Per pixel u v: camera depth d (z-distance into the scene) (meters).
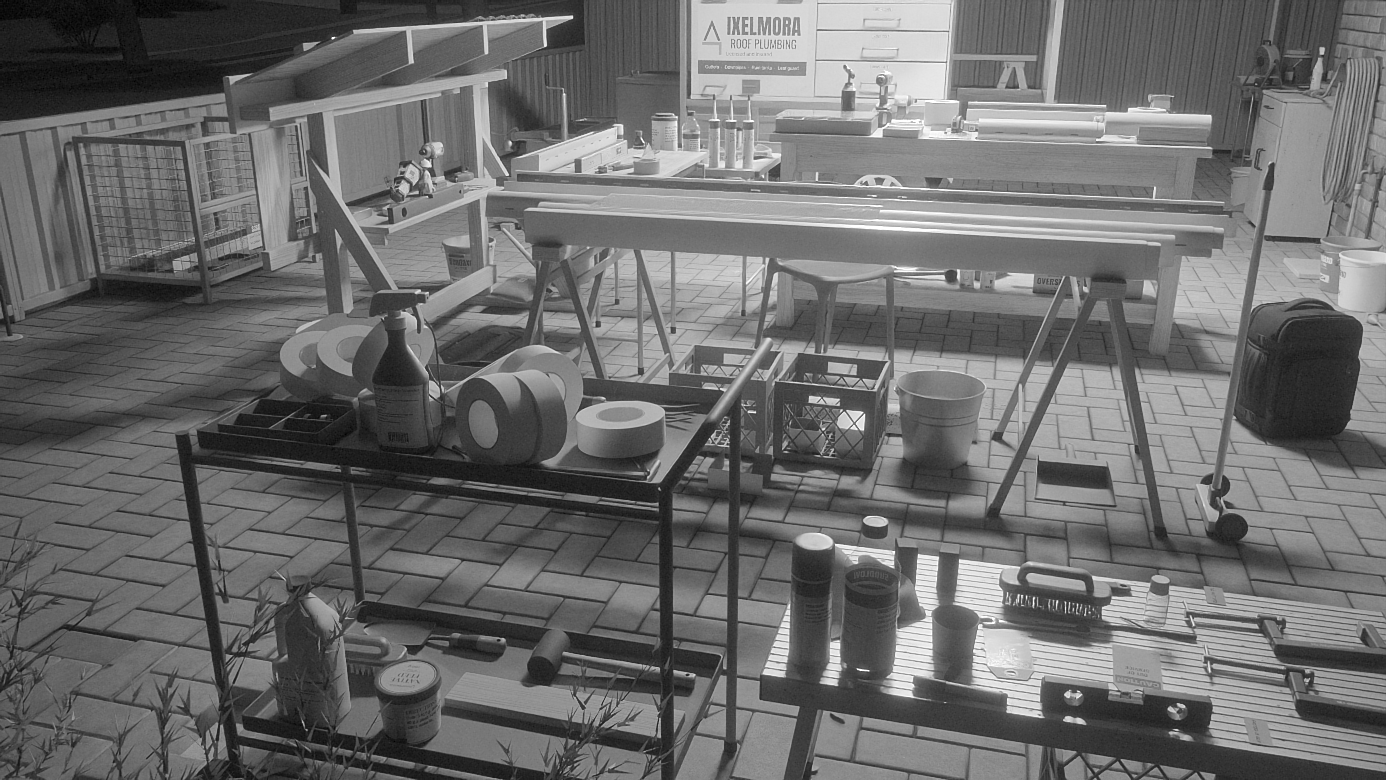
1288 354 3.820
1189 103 10.645
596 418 1.866
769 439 3.835
